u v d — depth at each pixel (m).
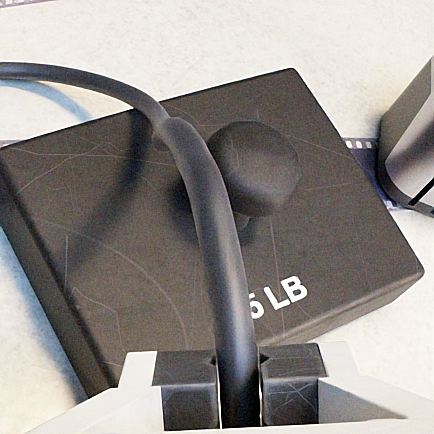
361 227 0.282
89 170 0.264
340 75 0.345
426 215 0.328
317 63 0.344
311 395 0.124
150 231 0.262
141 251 0.258
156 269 0.257
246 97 0.290
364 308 0.283
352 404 0.115
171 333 0.251
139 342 0.248
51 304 0.262
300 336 0.270
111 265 0.254
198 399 0.126
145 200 0.265
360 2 0.366
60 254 0.252
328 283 0.271
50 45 0.314
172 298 0.255
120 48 0.321
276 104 0.292
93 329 0.246
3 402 0.261
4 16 0.314
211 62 0.330
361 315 0.294
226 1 0.345
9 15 0.315
